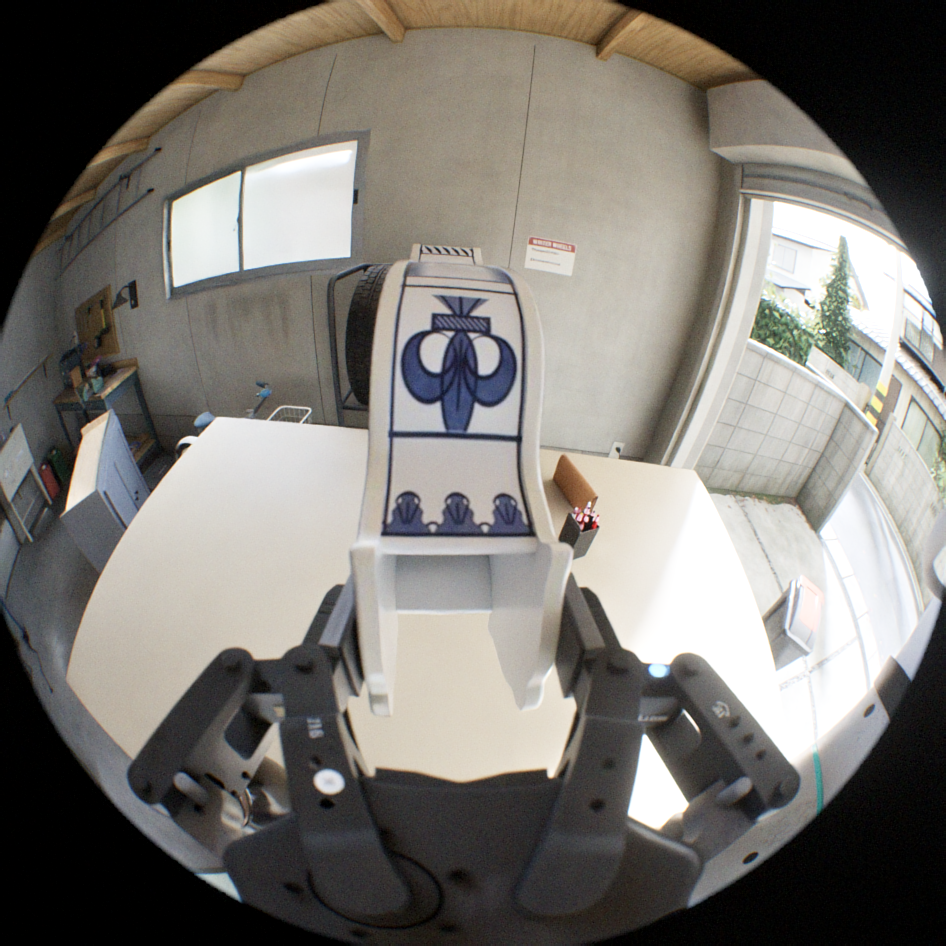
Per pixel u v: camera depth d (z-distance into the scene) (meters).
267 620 0.606
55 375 1.303
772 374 1.742
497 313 0.112
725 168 0.769
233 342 1.558
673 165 0.881
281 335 1.550
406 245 1.282
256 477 0.927
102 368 1.533
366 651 0.082
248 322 1.489
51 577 0.867
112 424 1.178
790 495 2.446
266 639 0.572
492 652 0.627
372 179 1.068
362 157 0.992
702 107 0.554
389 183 1.087
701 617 0.687
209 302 1.386
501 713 0.528
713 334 1.193
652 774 0.400
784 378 1.737
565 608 0.090
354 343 1.021
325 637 0.076
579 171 1.007
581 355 1.574
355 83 0.683
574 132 0.875
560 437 1.881
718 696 0.051
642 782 0.390
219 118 0.603
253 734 0.056
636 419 1.772
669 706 0.060
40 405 1.118
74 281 0.910
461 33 0.468
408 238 1.261
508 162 1.015
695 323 1.367
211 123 0.607
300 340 1.572
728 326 1.114
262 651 0.550
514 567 0.119
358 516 0.865
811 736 0.682
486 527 0.099
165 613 0.536
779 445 2.105
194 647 0.504
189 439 1.580
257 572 0.690
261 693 0.058
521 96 0.770
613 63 0.515
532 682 0.094
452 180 1.083
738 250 0.917
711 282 1.179
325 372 1.691
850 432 1.654
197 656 0.491
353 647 0.081
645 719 0.063
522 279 0.127
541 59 0.585
